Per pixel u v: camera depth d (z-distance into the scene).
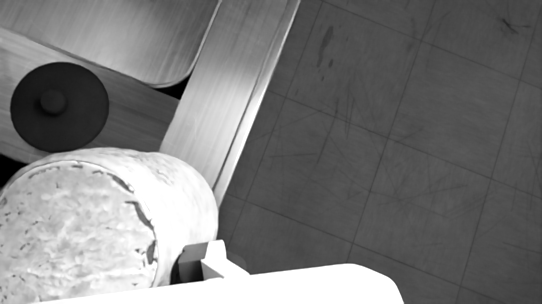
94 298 0.149
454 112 1.492
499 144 1.490
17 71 0.560
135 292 0.149
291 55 1.468
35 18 0.745
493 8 1.563
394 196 1.429
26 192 0.179
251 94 0.582
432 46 1.520
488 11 1.560
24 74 0.561
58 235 0.177
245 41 0.595
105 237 0.176
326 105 1.454
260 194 1.389
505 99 1.516
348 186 1.420
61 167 0.178
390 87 1.484
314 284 0.140
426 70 1.505
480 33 1.544
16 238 0.178
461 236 1.430
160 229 0.176
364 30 1.506
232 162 0.565
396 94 1.482
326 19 1.499
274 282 0.144
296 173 1.410
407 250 1.407
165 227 0.180
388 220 1.415
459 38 1.534
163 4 0.770
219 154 0.569
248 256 1.357
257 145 1.411
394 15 1.524
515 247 1.441
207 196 0.249
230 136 0.574
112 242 0.176
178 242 0.191
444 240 1.423
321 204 1.402
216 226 0.257
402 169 1.445
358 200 1.416
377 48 1.501
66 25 0.748
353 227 1.401
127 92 0.570
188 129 0.570
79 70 0.563
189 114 0.573
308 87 1.457
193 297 0.142
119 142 0.559
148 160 0.210
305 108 1.445
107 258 0.175
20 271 0.177
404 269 1.397
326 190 1.411
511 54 1.543
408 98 1.484
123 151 0.204
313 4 1.502
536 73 1.542
